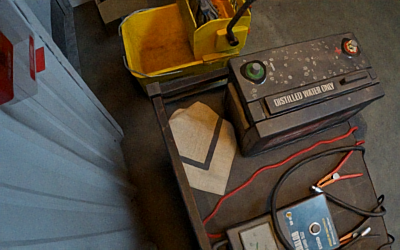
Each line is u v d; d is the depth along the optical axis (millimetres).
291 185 710
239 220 686
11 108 458
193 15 1122
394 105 1594
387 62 1688
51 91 695
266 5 1793
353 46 563
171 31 1465
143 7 1525
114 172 1177
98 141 1076
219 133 736
